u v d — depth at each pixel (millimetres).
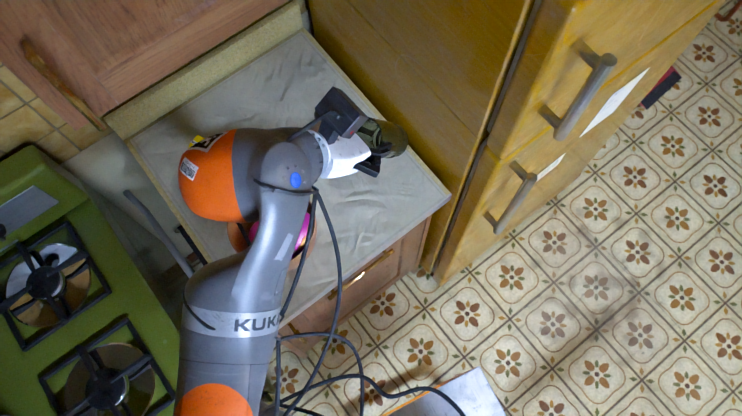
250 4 821
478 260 2183
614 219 2234
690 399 2003
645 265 2170
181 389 731
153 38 756
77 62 704
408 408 1250
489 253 2192
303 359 2063
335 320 883
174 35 773
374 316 2114
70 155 1313
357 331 2096
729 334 2078
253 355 748
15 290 1272
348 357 2064
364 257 1252
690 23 1170
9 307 1243
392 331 2094
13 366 1217
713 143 2343
